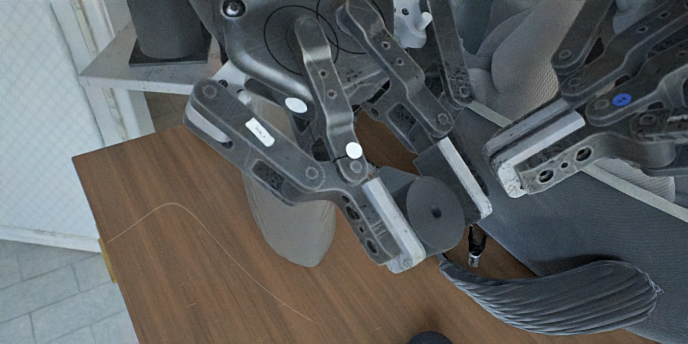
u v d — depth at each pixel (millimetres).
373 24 259
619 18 280
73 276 1452
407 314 408
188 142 560
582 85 254
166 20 618
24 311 1383
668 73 231
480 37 542
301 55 244
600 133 241
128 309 422
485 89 421
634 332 381
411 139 278
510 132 258
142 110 1091
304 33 244
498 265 437
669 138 223
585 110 245
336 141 243
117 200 504
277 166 231
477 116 385
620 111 237
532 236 401
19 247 1529
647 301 335
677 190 393
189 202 499
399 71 259
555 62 270
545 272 409
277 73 245
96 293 1411
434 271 435
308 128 256
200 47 660
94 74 630
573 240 371
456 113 276
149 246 464
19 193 1243
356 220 249
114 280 464
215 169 530
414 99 264
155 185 516
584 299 348
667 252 336
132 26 707
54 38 974
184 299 424
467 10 523
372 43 258
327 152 263
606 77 251
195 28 644
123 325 1341
